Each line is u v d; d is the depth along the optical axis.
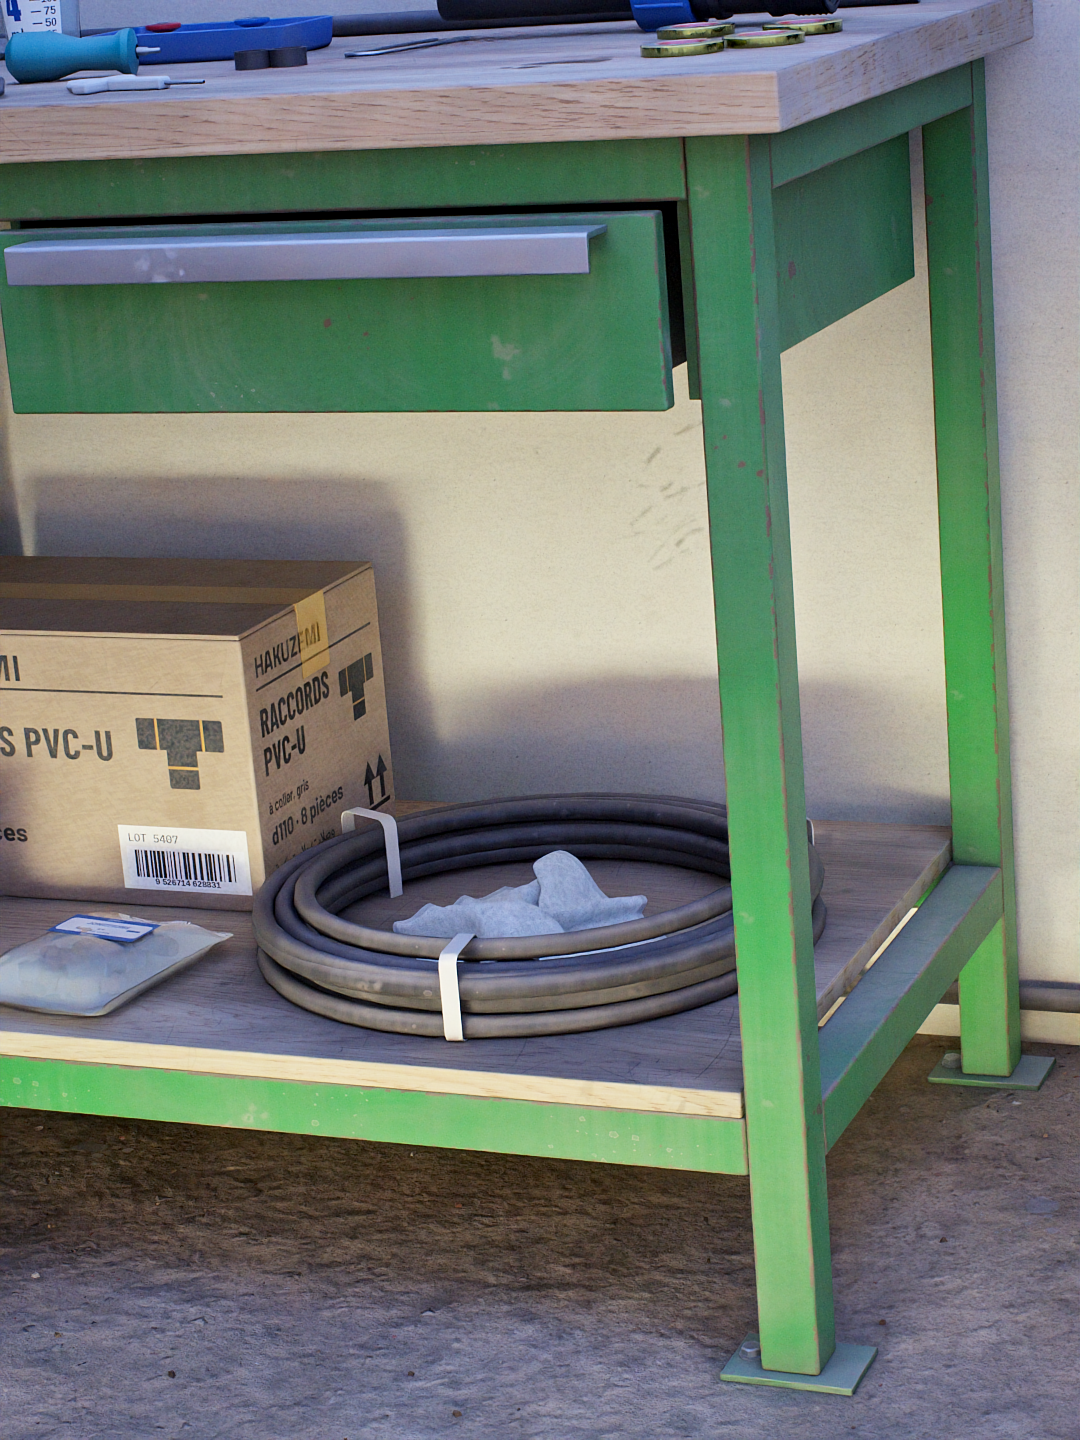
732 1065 2.045
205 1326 2.187
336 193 1.928
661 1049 2.081
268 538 2.706
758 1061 1.988
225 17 2.583
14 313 2.018
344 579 2.513
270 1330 2.174
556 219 1.860
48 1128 2.553
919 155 2.397
